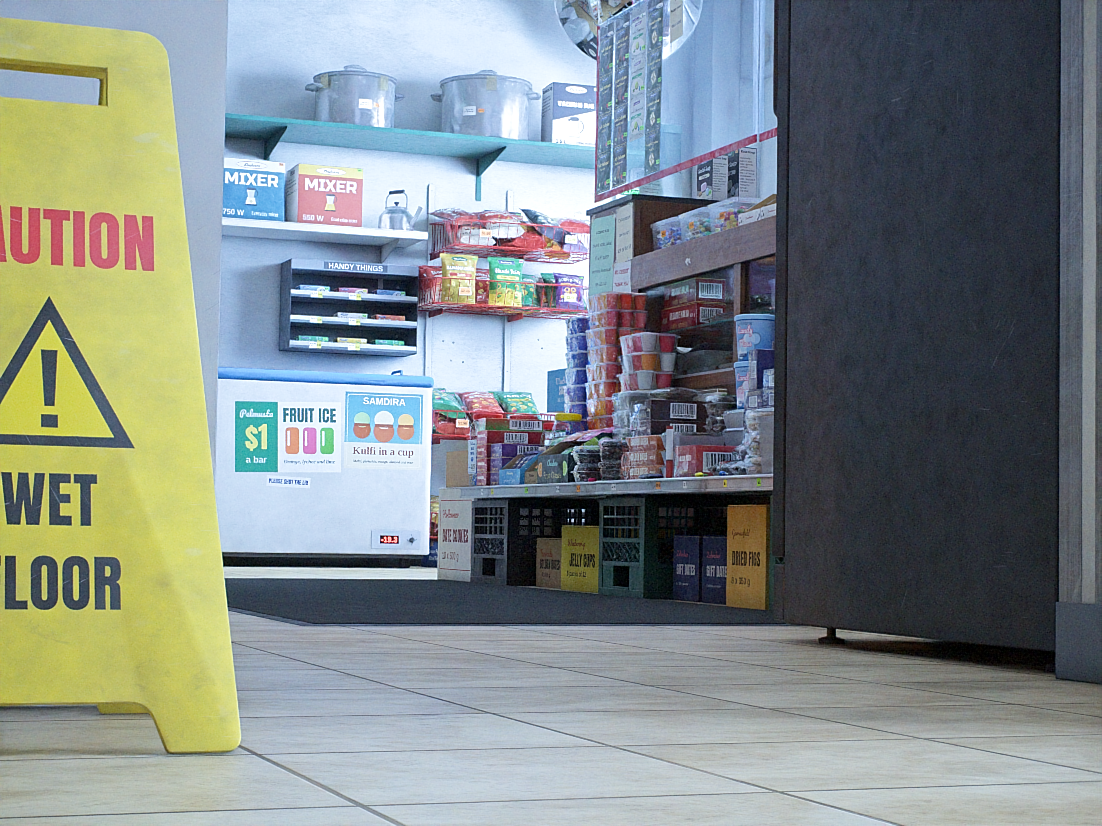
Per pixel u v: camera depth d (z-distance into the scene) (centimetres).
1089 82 262.0
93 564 161.2
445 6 964.6
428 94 959.4
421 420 881.5
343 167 909.6
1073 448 262.0
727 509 497.6
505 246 943.0
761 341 532.9
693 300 612.5
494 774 150.4
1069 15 266.3
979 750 173.4
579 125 944.9
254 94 929.0
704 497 548.7
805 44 342.9
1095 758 168.7
